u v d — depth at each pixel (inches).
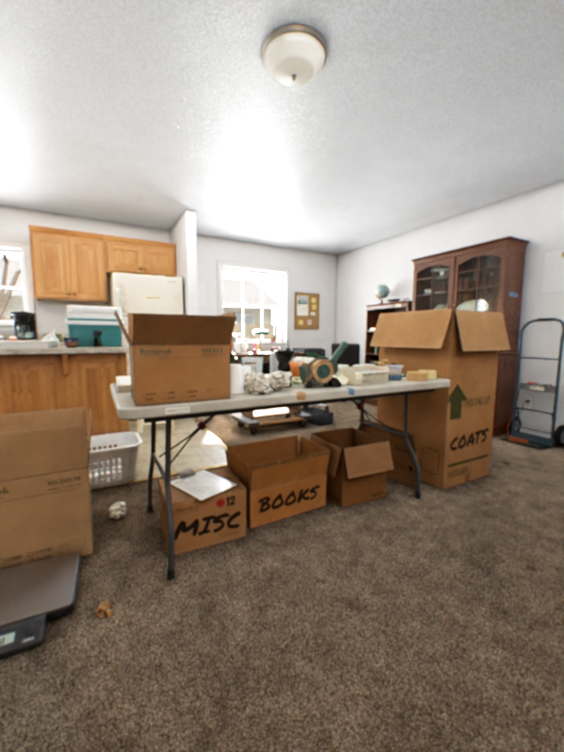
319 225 174.35
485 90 78.50
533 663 40.96
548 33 63.72
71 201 144.76
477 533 68.15
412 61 70.35
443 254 150.47
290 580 54.72
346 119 89.22
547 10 59.24
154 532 67.97
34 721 34.63
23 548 55.68
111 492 85.15
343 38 65.01
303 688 38.13
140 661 41.20
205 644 43.37
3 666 40.30
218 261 196.90
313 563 58.93
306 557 60.68
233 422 154.80
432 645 43.29
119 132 95.44
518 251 131.51
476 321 85.15
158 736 33.49
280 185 128.41
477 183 125.91
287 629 45.79
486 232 147.55
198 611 48.45
